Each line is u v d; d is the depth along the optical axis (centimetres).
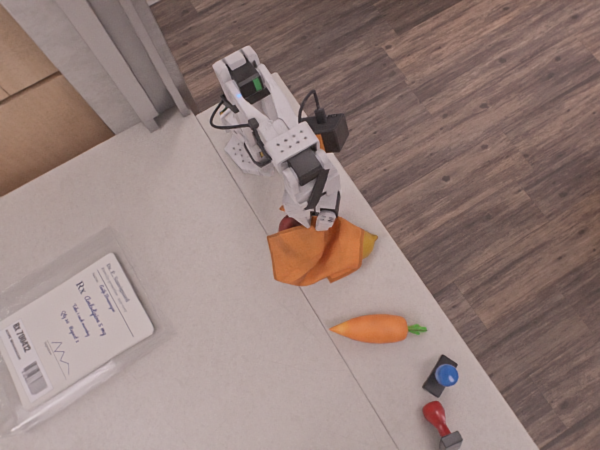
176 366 72.8
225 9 205.2
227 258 77.4
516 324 160.7
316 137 54.3
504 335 159.8
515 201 173.4
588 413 151.5
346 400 70.2
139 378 72.5
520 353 157.9
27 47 69.6
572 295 162.6
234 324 74.2
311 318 73.9
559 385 154.4
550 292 163.2
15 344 73.9
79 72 69.5
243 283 76.1
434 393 68.5
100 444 70.0
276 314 74.4
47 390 71.7
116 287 75.9
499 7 198.7
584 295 162.4
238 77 57.7
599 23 194.1
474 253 168.5
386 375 70.9
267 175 80.9
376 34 197.7
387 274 75.4
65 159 93.9
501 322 161.1
